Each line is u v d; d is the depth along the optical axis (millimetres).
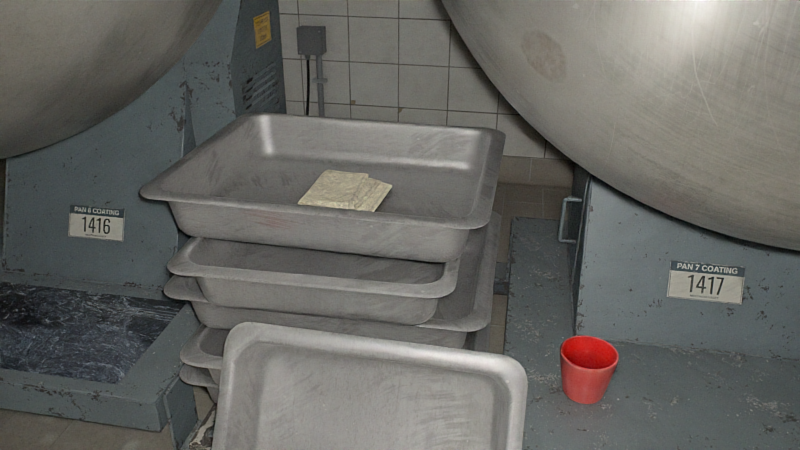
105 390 1314
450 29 2538
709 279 1424
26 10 845
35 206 1688
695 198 758
